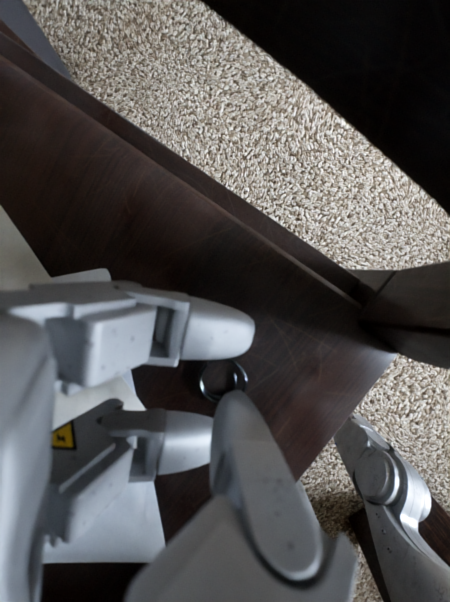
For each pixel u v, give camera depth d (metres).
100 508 0.078
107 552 0.164
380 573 0.616
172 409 0.149
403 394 0.728
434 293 0.091
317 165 0.698
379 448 0.458
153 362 0.084
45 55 0.654
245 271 0.135
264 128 0.705
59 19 0.743
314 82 0.057
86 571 0.167
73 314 0.056
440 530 0.644
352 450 0.479
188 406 0.148
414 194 0.676
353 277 0.152
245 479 0.052
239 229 0.134
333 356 0.133
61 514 0.070
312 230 0.715
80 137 0.138
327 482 0.779
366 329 0.130
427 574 0.278
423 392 0.721
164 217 0.137
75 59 0.748
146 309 0.072
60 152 0.140
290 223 0.720
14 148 0.144
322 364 0.134
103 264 0.144
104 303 0.062
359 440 0.475
